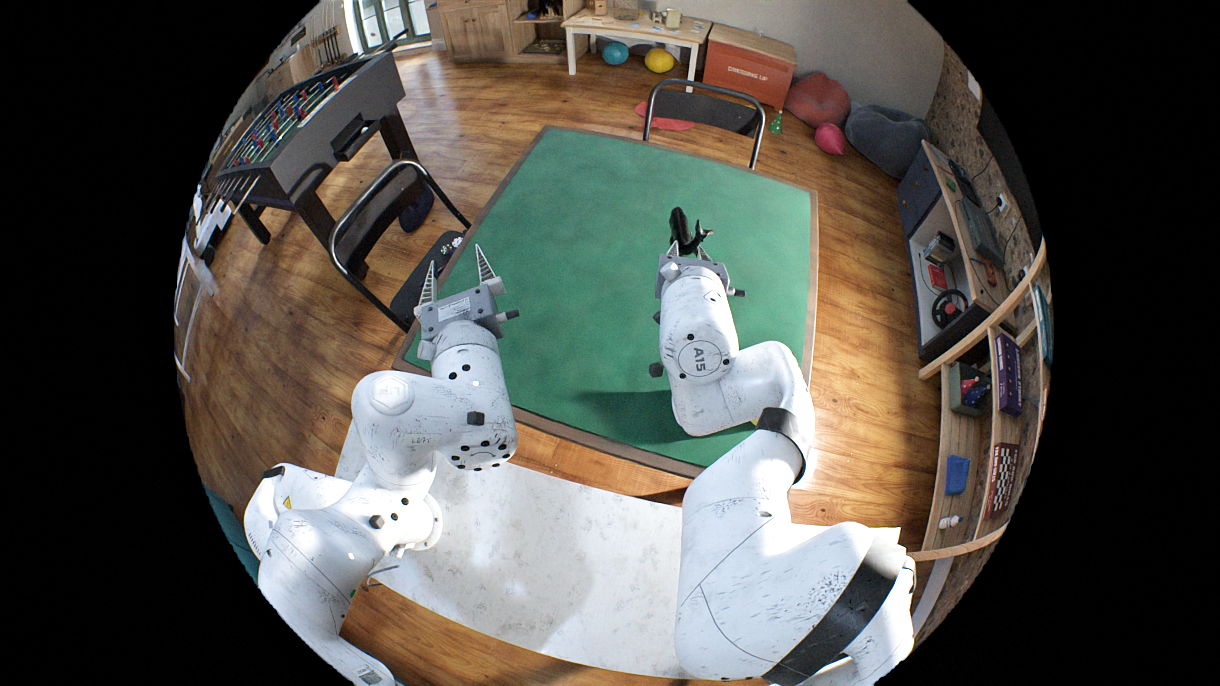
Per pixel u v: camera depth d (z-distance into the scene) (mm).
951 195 1279
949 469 1047
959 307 1529
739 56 2063
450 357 354
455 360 351
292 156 942
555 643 511
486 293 433
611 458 1347
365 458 649
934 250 1574
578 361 717
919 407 1397
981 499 921
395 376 290
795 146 2153
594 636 520
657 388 694
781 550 204
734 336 347
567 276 798
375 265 1724
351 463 641
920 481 1241
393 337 1549
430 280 489
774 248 837
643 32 2016
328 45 2644
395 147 1584
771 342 384
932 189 1445
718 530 226
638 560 587
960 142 1494
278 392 1407
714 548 216
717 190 915
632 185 917
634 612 543
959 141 1507
